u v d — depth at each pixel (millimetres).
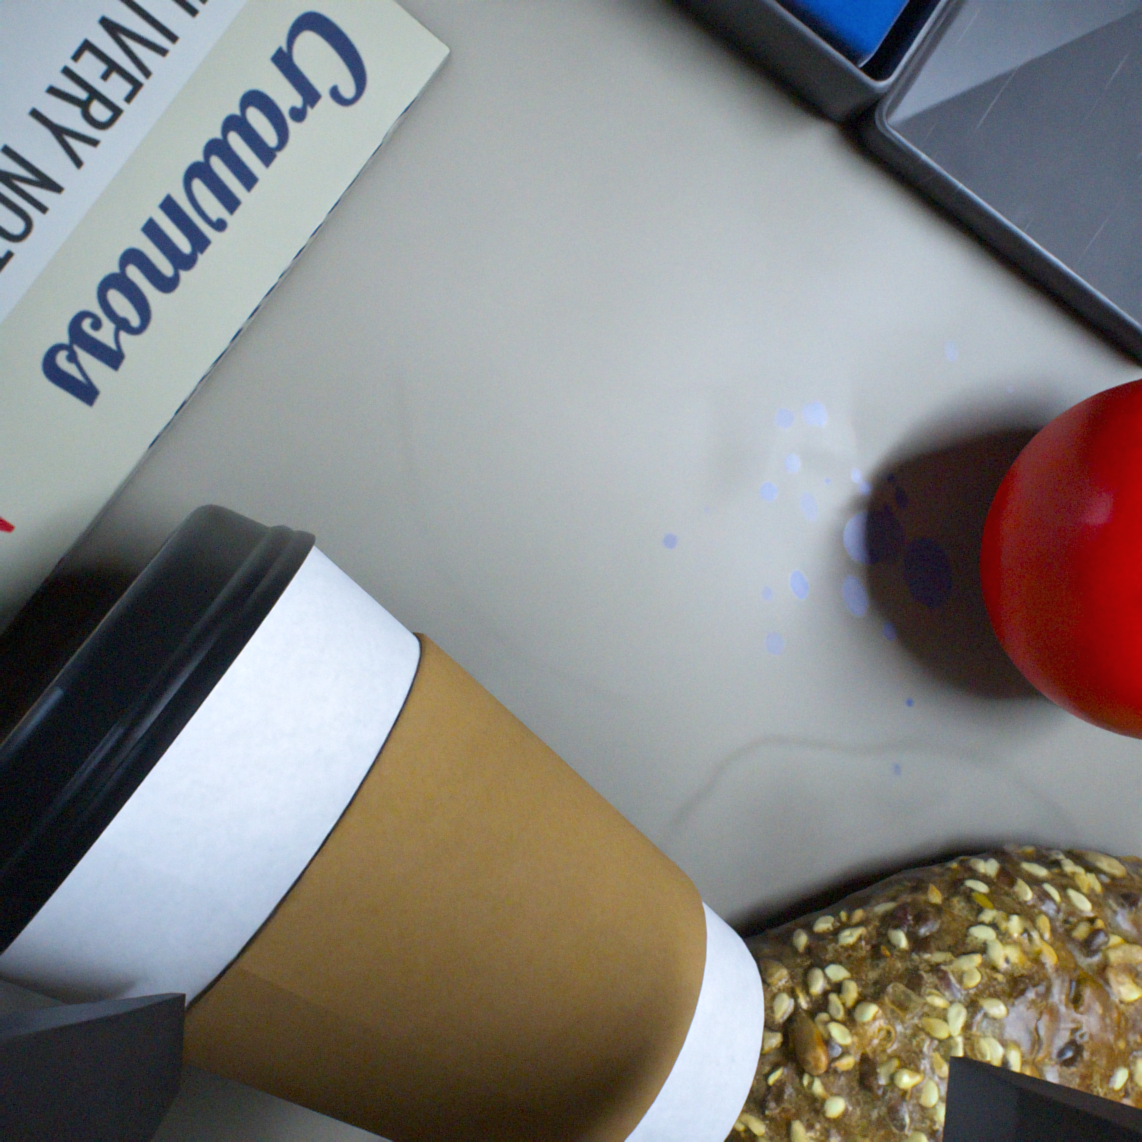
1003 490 163
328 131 160
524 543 174
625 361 173
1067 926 171
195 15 155
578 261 170
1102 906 173
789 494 180
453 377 169
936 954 165
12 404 157
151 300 158
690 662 180
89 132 155
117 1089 90
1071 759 193
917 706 187
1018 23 174
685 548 178
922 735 188
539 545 174
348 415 167
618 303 172
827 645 184
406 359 168
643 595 178
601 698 178
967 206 172
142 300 158
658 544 177
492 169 167
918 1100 156
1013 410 184
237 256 160
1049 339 184
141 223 157
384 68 160
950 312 181
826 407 179
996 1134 92
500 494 172
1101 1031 163
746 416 177
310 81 159
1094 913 172
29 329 156
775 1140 159
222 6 156
